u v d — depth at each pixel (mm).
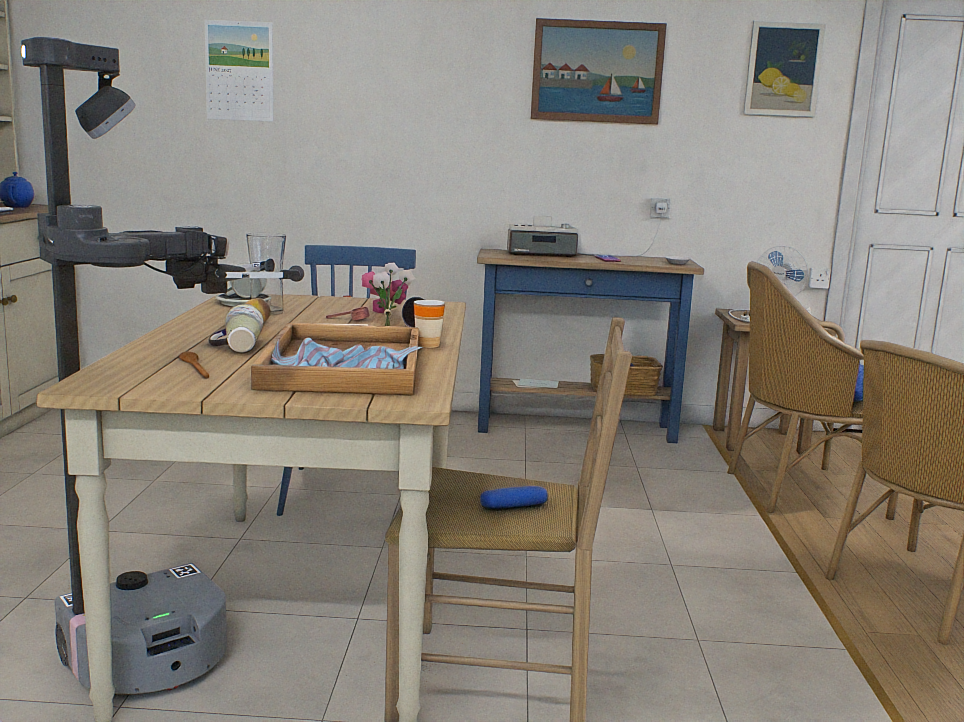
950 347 4293
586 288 3960
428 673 2236
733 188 4146
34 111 4207
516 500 2068
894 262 4217
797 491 3567
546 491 2109
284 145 4192
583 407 4390
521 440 4033
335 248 3375
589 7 4002
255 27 4077
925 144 4096
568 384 4221
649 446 4029
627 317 4299
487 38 4049
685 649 2396
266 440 1825
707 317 4282
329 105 4143
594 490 1873
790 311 3202
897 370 2499
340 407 1752
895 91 4048
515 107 4109
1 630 2340
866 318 4280
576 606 1934
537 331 4332
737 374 3942
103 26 4110
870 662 2374
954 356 4302
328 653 2303
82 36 4124
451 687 2183
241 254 4313
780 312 3244
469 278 4290
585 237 4224
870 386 2634
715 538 3096
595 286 3956
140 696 2094
